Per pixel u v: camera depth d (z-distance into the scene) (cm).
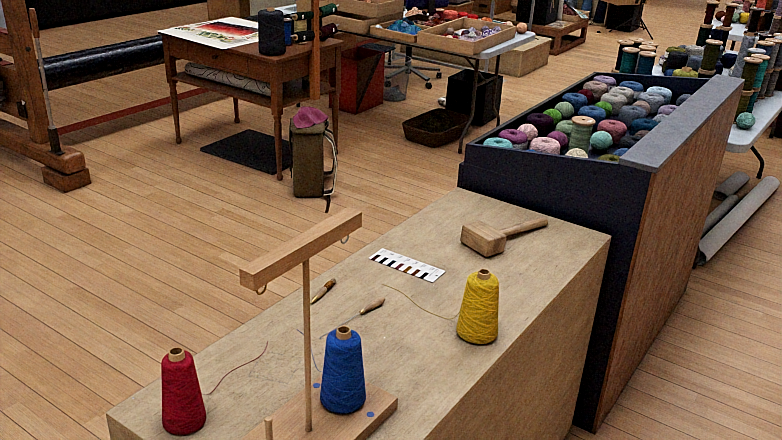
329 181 435.8
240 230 376.3
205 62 433.3
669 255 268.9
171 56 451.9
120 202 399.8
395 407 145.5
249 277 106.5
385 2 474.6
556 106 284.0
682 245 288.3
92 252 350.5
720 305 330.2
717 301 333.2
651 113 295.7
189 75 461.1
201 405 138.1
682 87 305.9
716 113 259.0
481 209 229.8
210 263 345.6
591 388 246.3
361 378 139.1
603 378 241.9
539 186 229.2
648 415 262.9
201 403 138.2
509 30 462.7
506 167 233.8
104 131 495.2
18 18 381.1
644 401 269.6
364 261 198.0
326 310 176.3
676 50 397.4
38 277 329.0
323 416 139.3
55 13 745.6
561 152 255.3
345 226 122.5
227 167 448.6
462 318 166.0
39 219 378.5
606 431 254.7
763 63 326.3
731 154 502.4
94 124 474.7
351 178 441.1
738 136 318.5
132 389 264.6
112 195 407.2
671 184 229.0
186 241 363.7
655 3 1022.2
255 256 353.1
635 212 213.3
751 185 455.2
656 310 283.6
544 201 230.1
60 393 261.3
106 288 323.1
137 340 290.5
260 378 153.0
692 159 247.0
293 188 414.1
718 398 272.8
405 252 203.3
